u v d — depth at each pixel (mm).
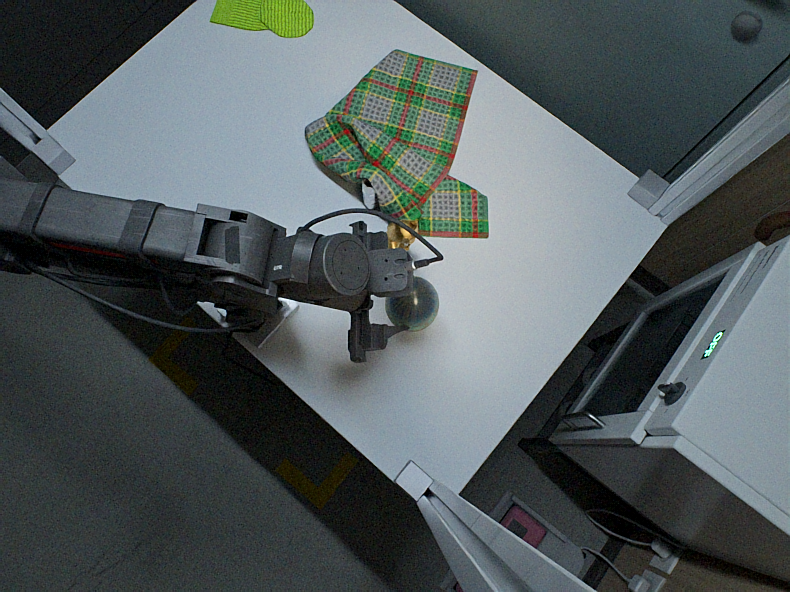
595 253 843
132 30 1573
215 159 875
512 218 855
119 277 556
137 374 1558
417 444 768
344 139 870
